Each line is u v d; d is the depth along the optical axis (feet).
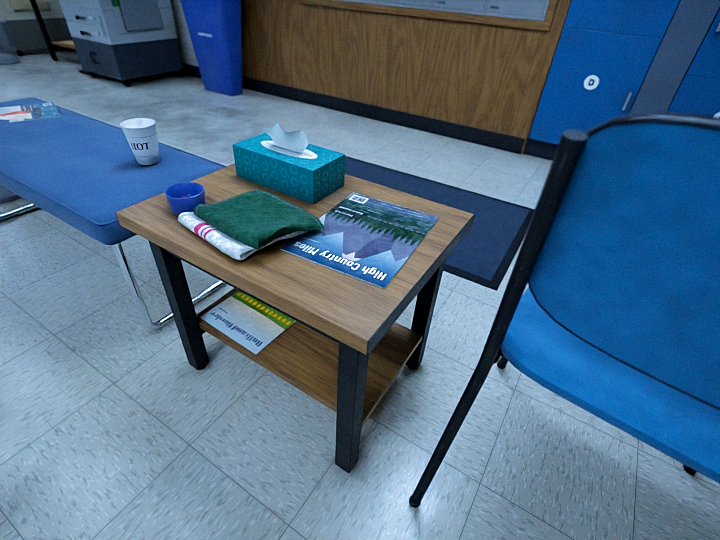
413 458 3.037
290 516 2.678
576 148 1.159
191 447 3.025
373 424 3.249
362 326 1.866
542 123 7.863
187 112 9.628
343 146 8.284
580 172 1.292
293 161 2.753
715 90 6.289
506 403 3.469
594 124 7.395
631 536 2.678
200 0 9.688
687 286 1.235
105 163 3.734
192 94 10.932
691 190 1.093
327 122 9.516
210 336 3.927
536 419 3.356
